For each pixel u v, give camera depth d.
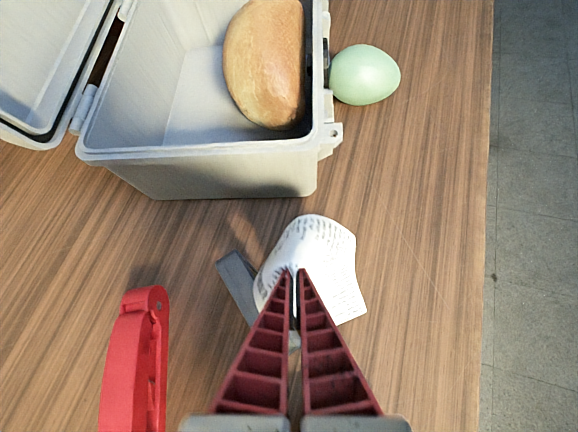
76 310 0.269
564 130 1.249
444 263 0.246
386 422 0.068
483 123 0.297
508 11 1.580
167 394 0.231
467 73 0.326
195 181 0.259
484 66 0.327
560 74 1.369
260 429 0.067
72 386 0.242
